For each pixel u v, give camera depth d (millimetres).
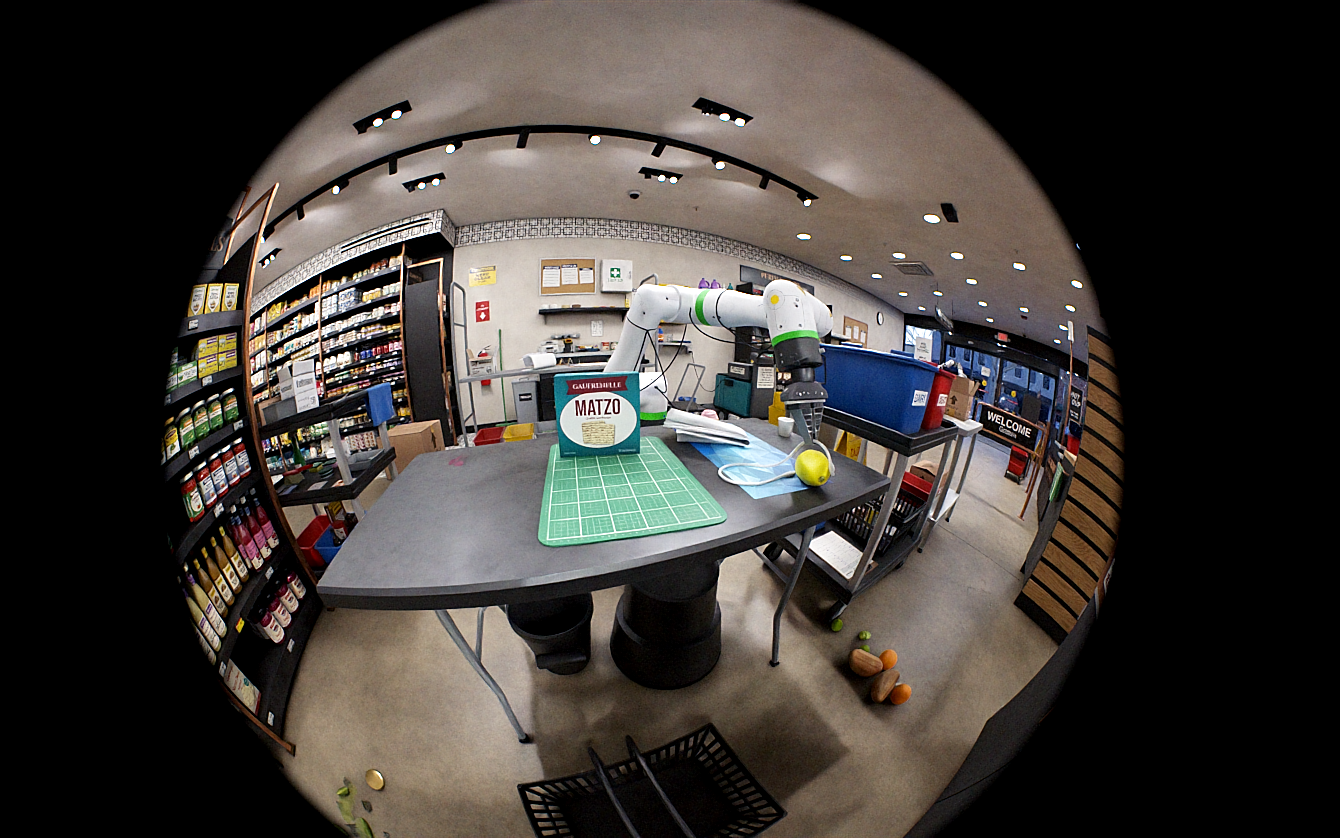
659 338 3746
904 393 657
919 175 776
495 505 493
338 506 966
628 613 802
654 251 3419
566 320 3430
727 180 1947
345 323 2070
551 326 3396
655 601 704
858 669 677
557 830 254
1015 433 1241
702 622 756
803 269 4182
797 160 1347
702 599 717
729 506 498
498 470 636
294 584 585
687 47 375
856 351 788
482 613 657
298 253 1029
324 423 2267
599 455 715
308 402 753
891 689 547
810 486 557
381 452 1019
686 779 470
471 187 1685
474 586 312
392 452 1096
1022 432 1148
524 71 468
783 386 4454
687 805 387
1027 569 562
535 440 835
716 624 815
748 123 1032
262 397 1569
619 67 565
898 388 673
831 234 2653
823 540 1184
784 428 865
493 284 2949
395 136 558
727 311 761
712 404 4303
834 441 2048
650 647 746
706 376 4343
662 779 475
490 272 2872
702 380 4346
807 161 1315
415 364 2566
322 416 609
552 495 529
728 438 785
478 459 698
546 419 3201
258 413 458
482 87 494
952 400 1179
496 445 798
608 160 1680
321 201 645
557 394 646
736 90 703
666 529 435
